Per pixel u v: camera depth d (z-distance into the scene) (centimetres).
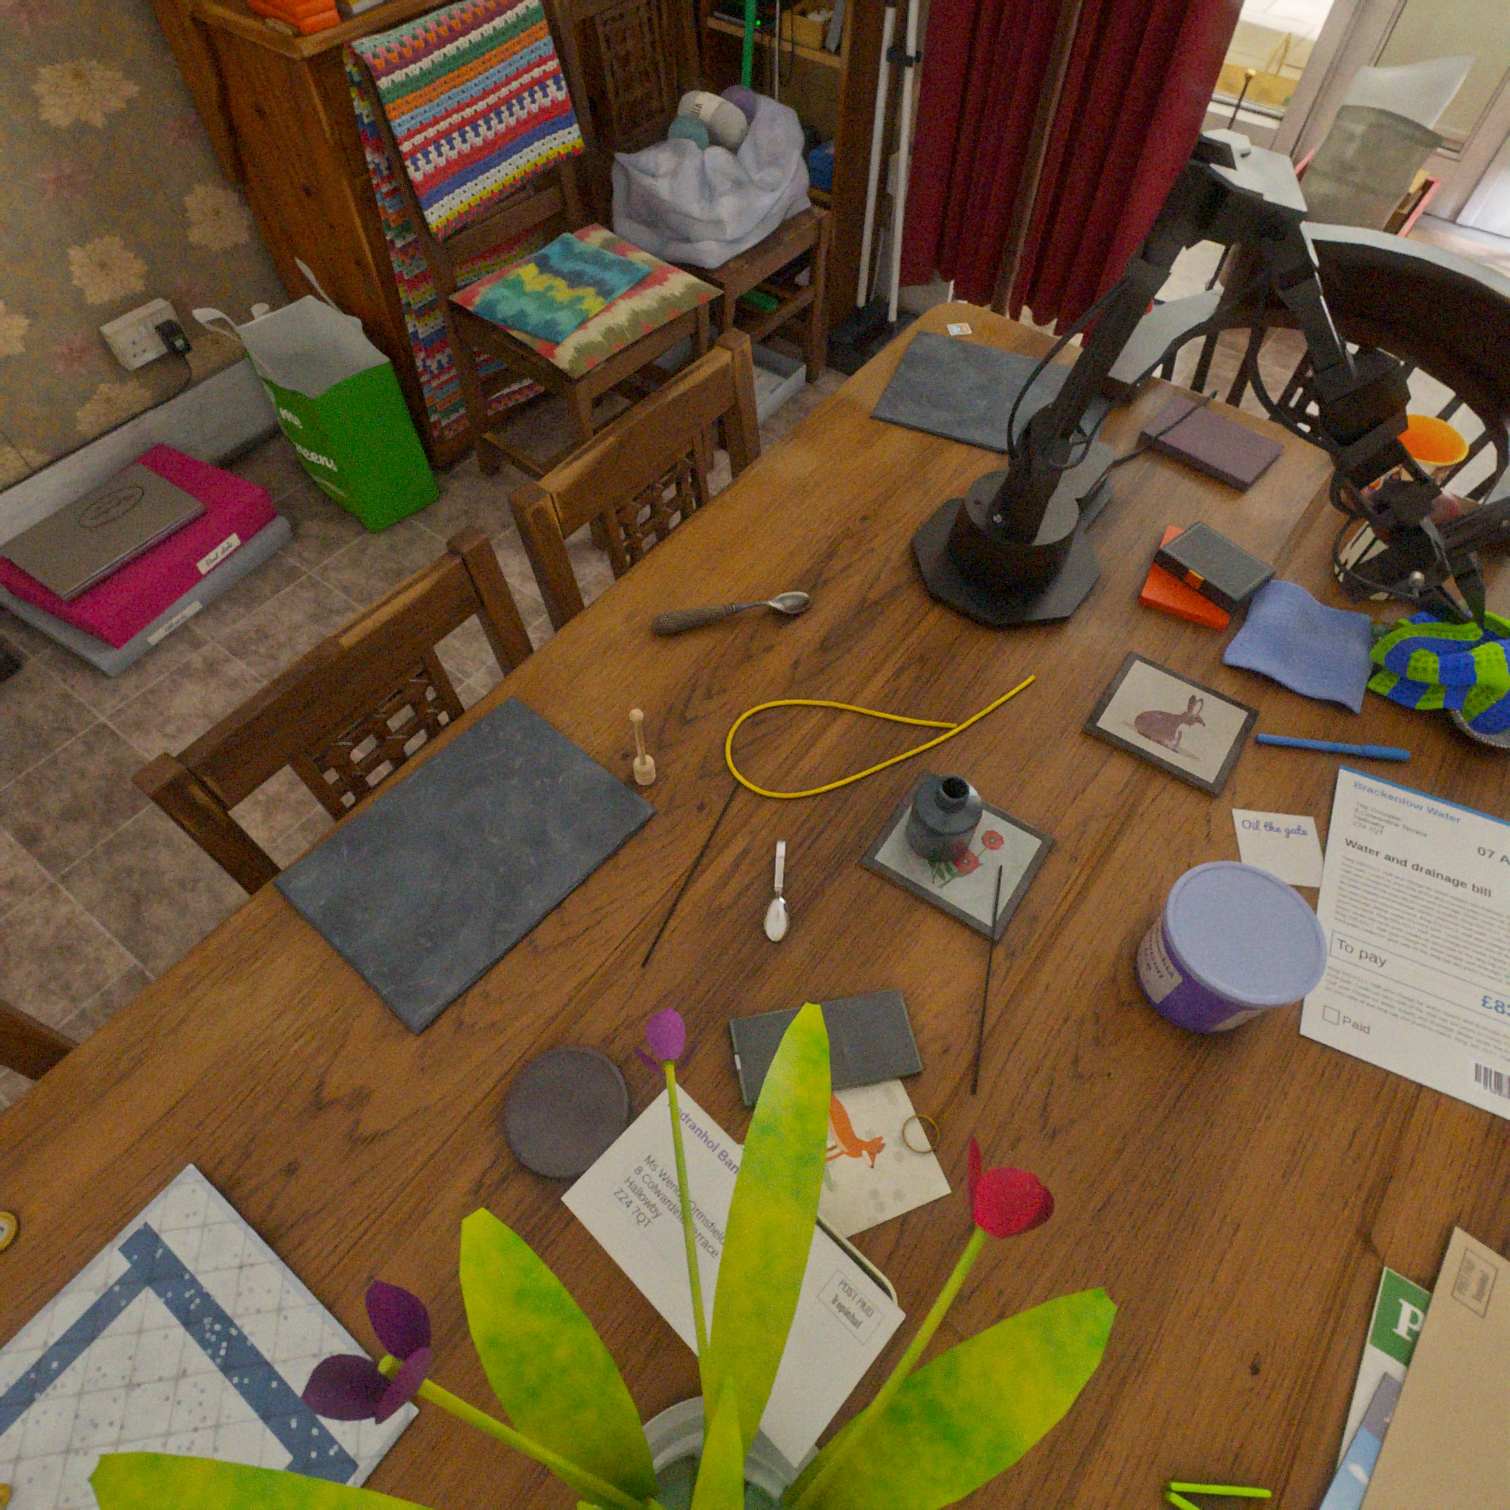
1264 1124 75.5
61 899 167.1
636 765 91.2
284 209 198.0
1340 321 131.7
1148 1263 70.0
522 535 102.4
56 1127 74.9
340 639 87.8
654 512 117.3
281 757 87.5
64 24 168.3
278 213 200.5
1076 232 220.4
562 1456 43.6
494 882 86.4
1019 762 94.8
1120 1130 75.2
